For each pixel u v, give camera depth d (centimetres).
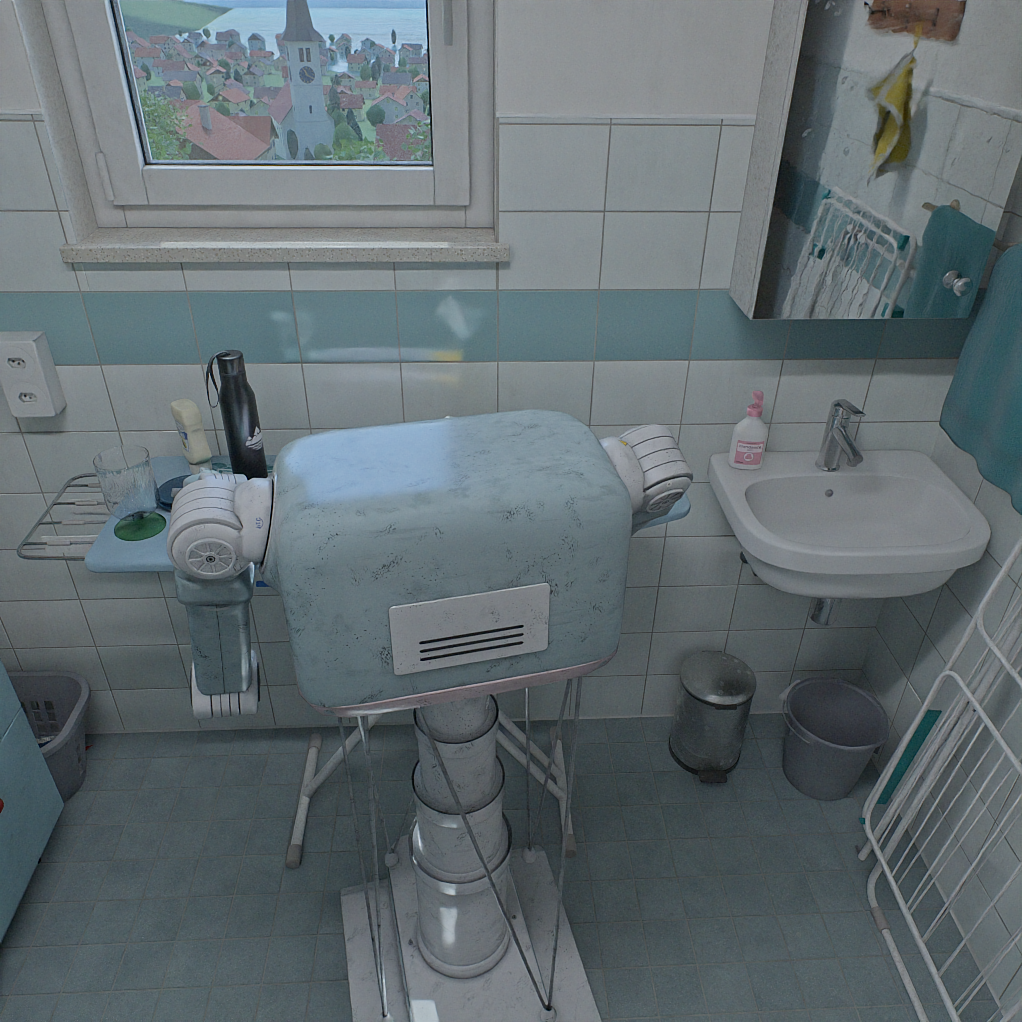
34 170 149.7
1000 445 152.9
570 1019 154.6
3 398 173.0
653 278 166.4
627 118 150.2
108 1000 169.2
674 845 200.5
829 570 158.5
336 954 177.5
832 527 186.3
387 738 226.6
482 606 98.5
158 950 177.6
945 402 171.1
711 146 153.5
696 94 149.1
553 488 95.5
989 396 158.0
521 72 145.7
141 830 201.8
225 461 174.0
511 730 203.2
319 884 190.8
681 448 188.1
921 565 158.7
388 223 168.2
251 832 201.8
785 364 178.1
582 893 189.8
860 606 216.7
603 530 98.0
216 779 214.6
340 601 93.4
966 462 178.9
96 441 179.5
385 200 163.8
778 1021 167.5
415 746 224.5
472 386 177.1
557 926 134.5
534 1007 145.8
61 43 148.3
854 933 182.9
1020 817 163.2
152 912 184.6
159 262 157.4
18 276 159.6
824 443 180.0
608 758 222.0
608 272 165.3
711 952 179.0
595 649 107.7
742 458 180.4
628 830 203.8
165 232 164.0
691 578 208.7
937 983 151.4
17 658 211.4
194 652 110.0
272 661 216.3
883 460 186.3
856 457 169.1
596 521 97.0
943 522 176.1
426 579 94.7
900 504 183.7
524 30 142.3
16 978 172.5
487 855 135.7
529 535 95.3
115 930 181.1
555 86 147.2
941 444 188.3
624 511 98.5
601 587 102.5
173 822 204.0
